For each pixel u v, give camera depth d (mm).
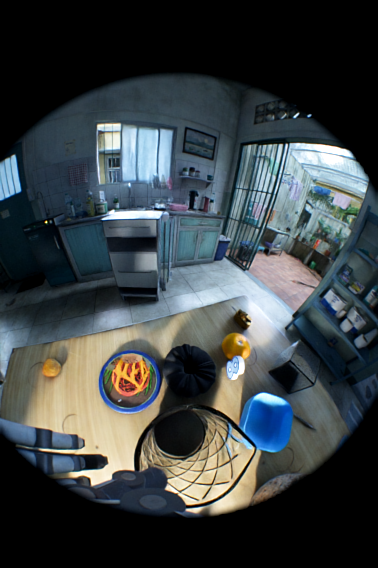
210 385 203
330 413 132
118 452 119
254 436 141
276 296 1677
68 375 199
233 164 1555
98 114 589
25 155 496
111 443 128
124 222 818
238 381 229
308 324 1118
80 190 1188
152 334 303
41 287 1411
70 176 976
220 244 2083
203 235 1785
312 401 170
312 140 462
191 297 1517
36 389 155
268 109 546
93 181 1187
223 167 1591
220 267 2156
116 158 2461
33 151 527
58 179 957
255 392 209
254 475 86
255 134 949
